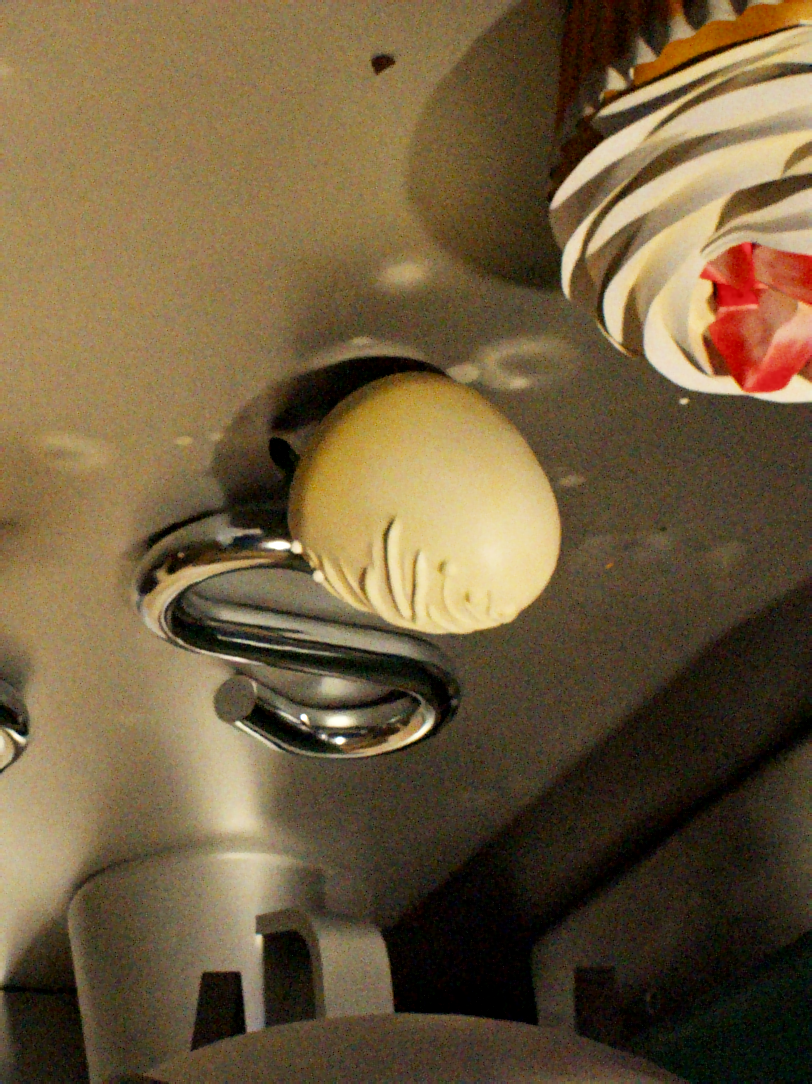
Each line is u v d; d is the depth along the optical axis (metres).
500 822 0.539
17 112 0.299
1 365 0.353
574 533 0.410
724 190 0.249
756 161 0.248
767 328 0.268
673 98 0.253
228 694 0.455
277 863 0.542
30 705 0.468
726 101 0.247
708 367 0.278
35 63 0.290
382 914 0.596
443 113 0.302
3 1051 0.630
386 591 0.331
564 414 0.373
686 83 0.252
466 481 0.322
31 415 0.367
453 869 0.567
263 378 0.359
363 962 0.501
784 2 0.246
